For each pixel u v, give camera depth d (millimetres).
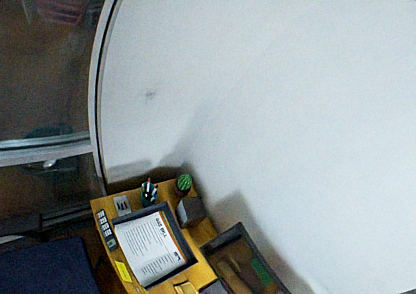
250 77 618
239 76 624
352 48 519
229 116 657
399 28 484
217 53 472
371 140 521
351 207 548
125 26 166
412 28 476
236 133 651
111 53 160
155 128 481
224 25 412
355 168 537
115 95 243
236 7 392
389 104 503
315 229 587
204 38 397
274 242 642
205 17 351
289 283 647
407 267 518
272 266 662
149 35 254
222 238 499
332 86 540
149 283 240
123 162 404
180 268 430
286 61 575
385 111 507
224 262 506
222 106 666
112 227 214
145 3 185
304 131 571
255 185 641
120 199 343
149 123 441
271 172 616
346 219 555
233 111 649
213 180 716
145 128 436
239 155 654
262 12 461
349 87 527
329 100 544
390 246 526
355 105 526
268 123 605
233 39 473
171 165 730
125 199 374
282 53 577
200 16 338
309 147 570
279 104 589
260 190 636
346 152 541
